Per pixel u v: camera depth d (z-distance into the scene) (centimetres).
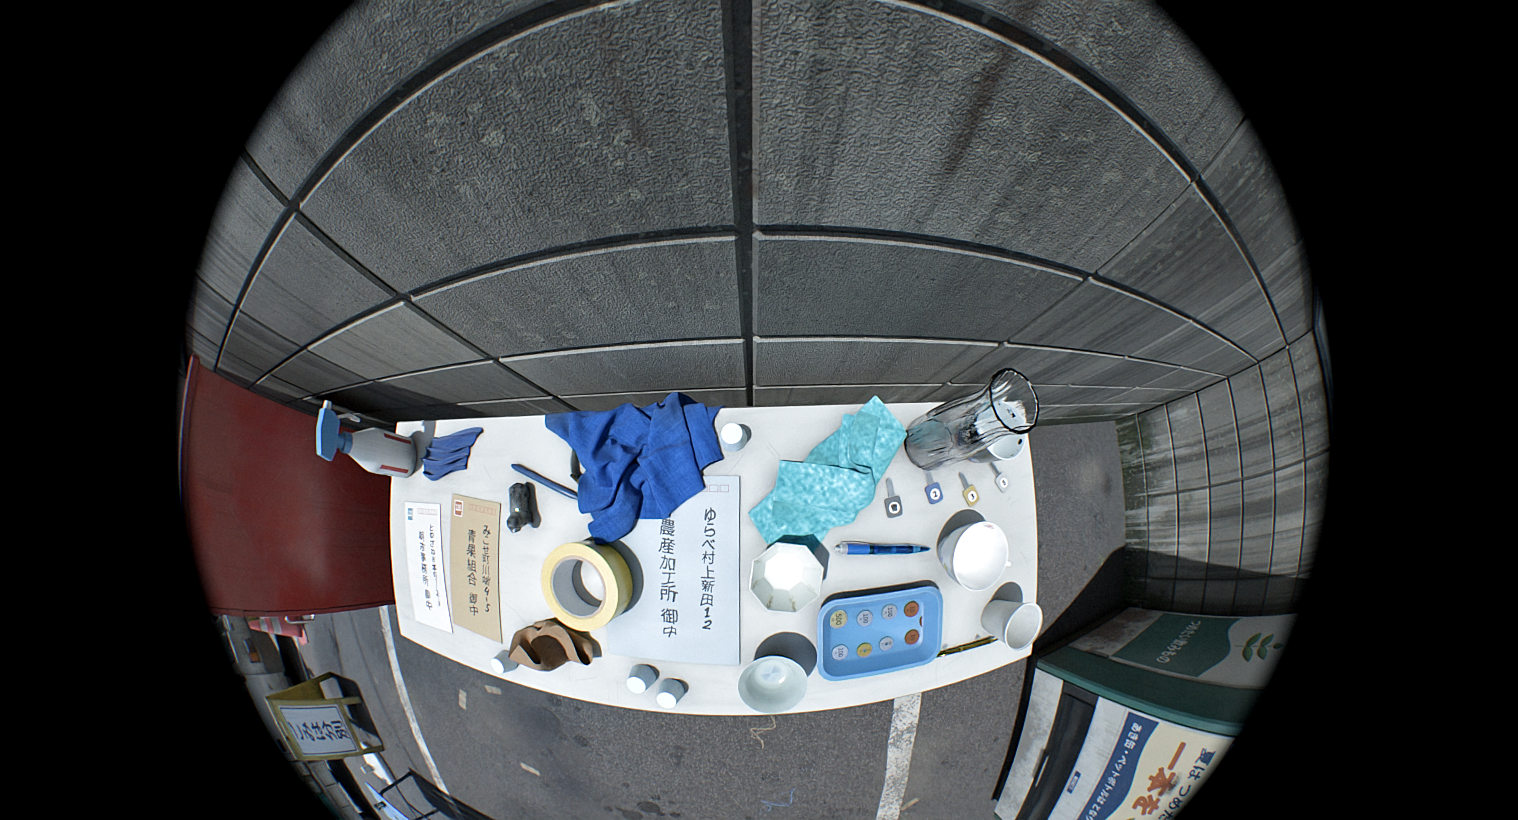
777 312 39.3
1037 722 73.2
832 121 16.1
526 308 33.8
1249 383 34.3
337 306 21.7
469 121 11.5
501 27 6.8
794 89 14.0
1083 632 93.7
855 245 27.9
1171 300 25.0
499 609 41.5
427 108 8.9
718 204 23.2
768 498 45.4
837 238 27.3
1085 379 61.2
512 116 12.6
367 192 11.8
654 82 13.0
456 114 10.6
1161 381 59.4
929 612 41.2
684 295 35.1
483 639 40.0
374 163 10.0
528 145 15.1
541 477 46.0
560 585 40.0
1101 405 87.8
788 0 8.5
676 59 11.7
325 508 36.0
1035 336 42.9
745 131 17.6
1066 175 15.5
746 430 48.5
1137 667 48.1
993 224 23.0
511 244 23.7
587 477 45.4
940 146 16.7
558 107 13.1
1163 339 36.2
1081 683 61.0
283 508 22.9
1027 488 46.3
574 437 44.9
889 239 27.2
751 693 35.9
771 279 33.0
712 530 45.0
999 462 47.3
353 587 39.0
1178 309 27.0
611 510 42.9
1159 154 8.4
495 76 9.4
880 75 12.5
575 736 90.5
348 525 42.4
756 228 26.8
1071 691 63.9
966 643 40.8
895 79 12.6
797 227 26.7
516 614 41.5
